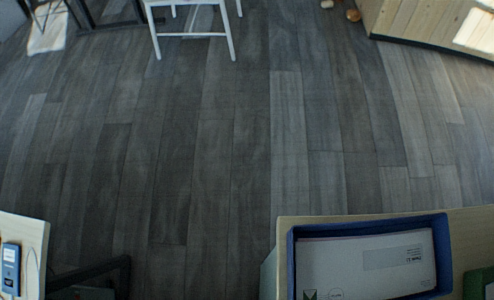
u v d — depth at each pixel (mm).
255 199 1353
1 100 1654
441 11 1416
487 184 1339
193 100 1578
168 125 1518
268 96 1581
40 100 1625
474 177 1363
